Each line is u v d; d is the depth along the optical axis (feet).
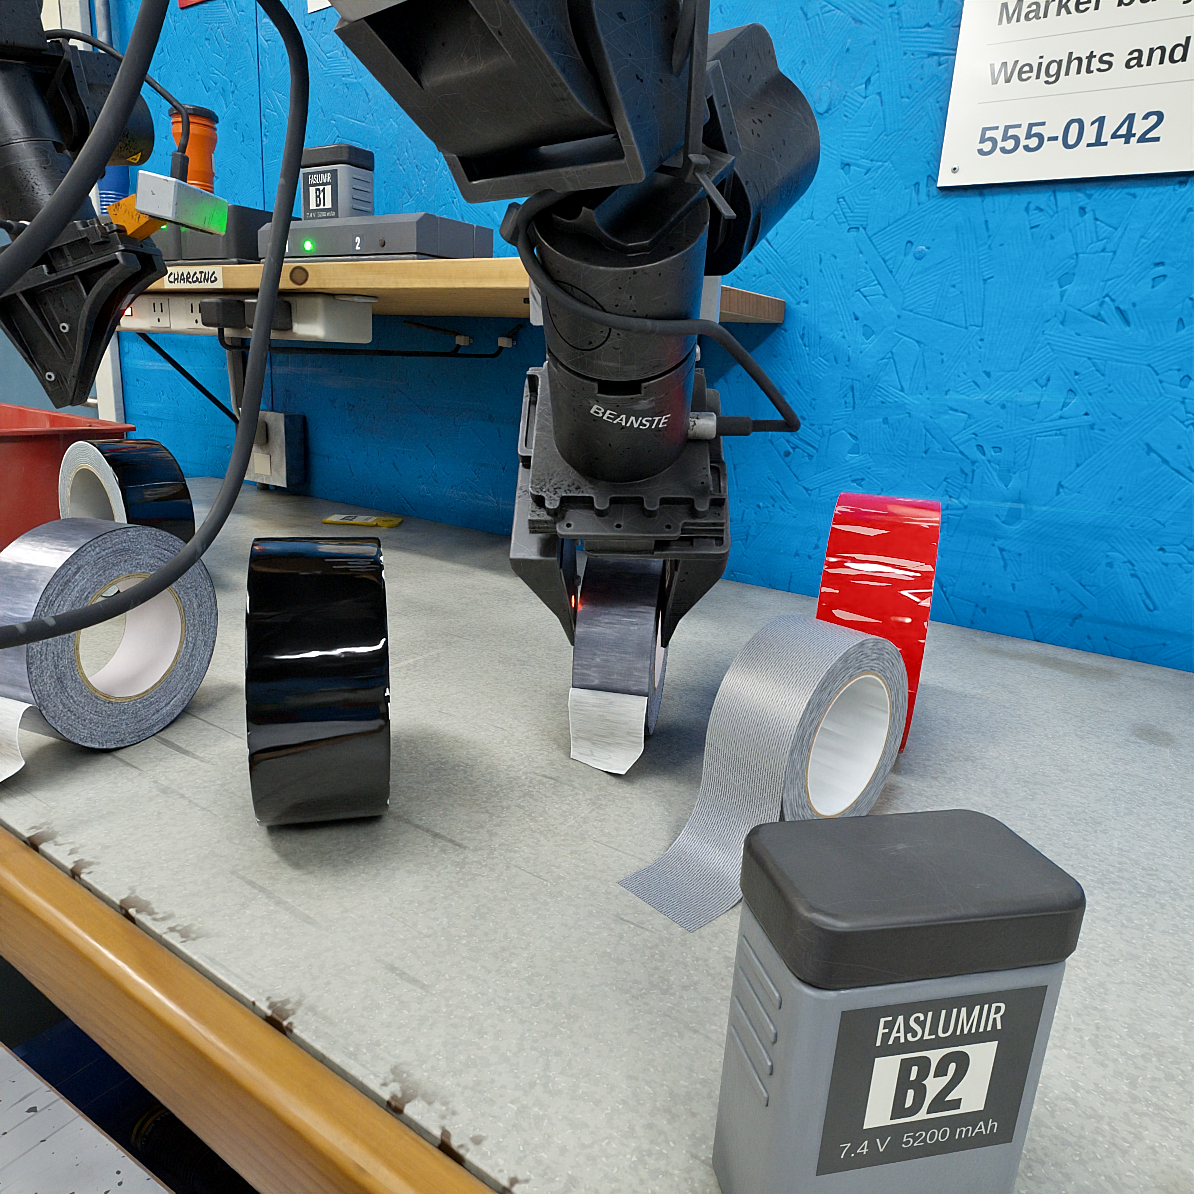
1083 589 2.091
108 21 3.798
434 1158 0.679
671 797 1.272
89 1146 0.716
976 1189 0.605
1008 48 1.954
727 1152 0.646
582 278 0.871
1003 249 2.053
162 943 0.920
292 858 1.067
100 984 0.887
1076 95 1.899
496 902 1.003
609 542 1.137
